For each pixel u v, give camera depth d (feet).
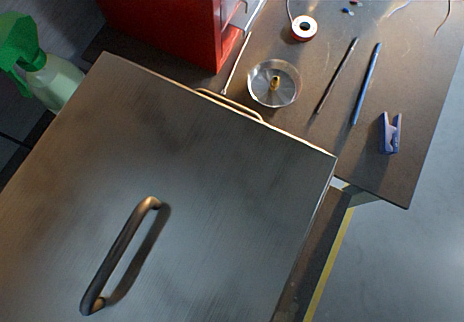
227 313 0.790
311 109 1.927
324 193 0.893
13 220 0.851
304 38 2.031
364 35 2.084
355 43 2.036
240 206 0.867
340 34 2.084
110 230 0.846
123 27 1.998
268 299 0.800
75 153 0.907
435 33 2.093
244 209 0.865
